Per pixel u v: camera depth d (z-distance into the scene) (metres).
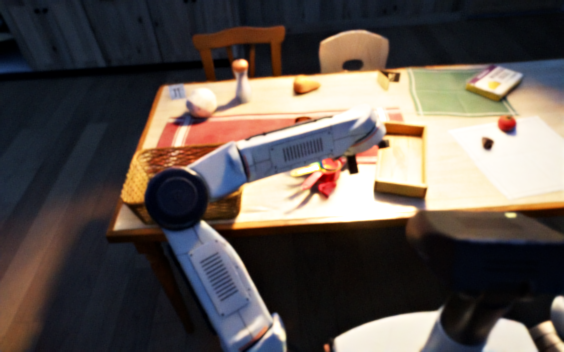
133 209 1.071
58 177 2.453
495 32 3.604
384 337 0.630
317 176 1.178
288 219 1.124
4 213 2.247
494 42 3.460
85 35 3.127
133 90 3.196
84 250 2.019
